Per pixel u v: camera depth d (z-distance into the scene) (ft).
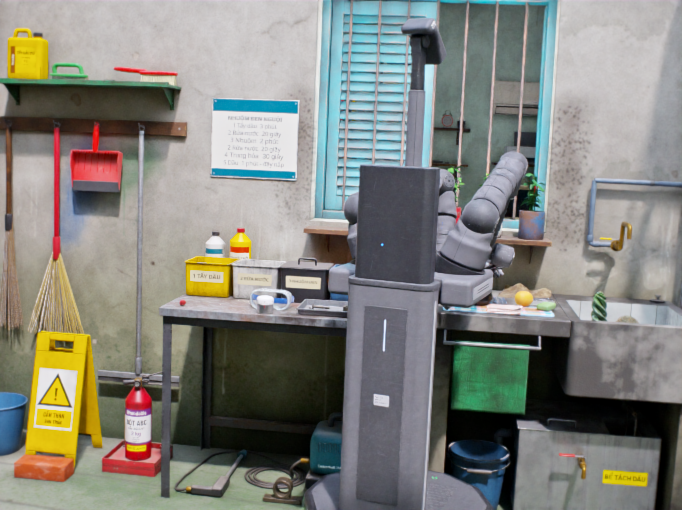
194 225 12.234
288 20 11.721
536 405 11.307
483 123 24.661
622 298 11.482
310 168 11.916
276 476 11.593
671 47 11.093
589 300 11.211
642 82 11.193
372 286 8.069
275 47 11.788
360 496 8.321
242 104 11.922
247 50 11.844
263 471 11.752
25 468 11.075
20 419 11.953
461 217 8.555
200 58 11.945
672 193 11.304
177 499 10.690
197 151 12.104
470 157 24.822
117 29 12.056
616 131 11.310
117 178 12.123
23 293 12.711
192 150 12.112
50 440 11.465
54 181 12.248
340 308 10.797
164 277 12.384
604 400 11.740
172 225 12.278
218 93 11.968
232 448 12.548
